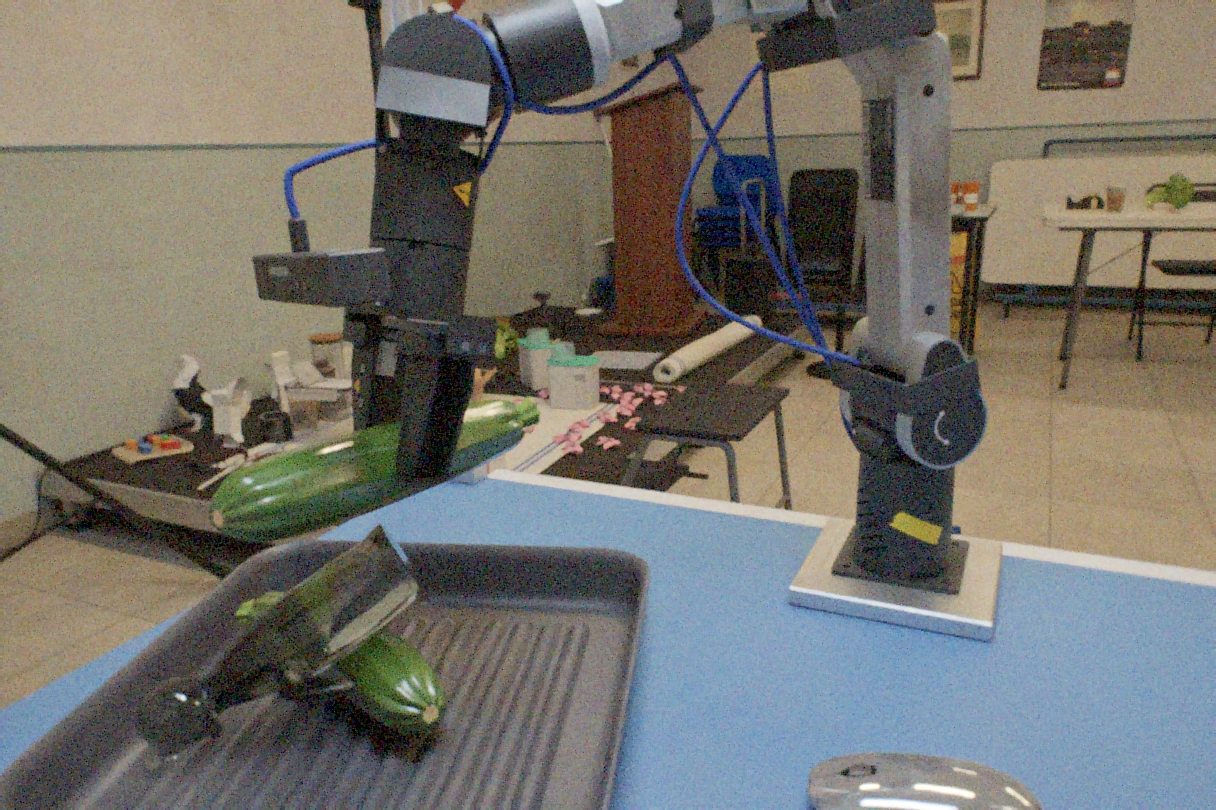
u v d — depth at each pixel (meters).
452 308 0.499
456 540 0.777
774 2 0.514
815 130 6.198
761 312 4.958
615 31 0.501
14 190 2.519
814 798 0.440
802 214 6.076
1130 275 5.271
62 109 2.621
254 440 2.836
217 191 3.135
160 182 2.931
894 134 0.564
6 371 2.544
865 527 0.651
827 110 6.130
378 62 1.240
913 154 0.562
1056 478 2.833
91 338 2.765
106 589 2.304
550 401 3.073
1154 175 5.164
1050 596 0.648
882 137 0.577
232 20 3.128
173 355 3.035
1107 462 2.956
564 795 0.462
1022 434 3.265
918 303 0.591
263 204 3.324
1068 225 3.596
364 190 3.809
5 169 2.493
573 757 0.491
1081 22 5.365
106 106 2.742
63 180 2.642
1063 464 2.952
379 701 0.484
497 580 0.663
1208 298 5.437
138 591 2.287
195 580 2.337
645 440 2.005
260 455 2.453
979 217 3.701
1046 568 0.690
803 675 0.562
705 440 1.941
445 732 0.508
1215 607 0.625
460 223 0.495
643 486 2.251
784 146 6.318
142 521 2.133
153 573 2.386
